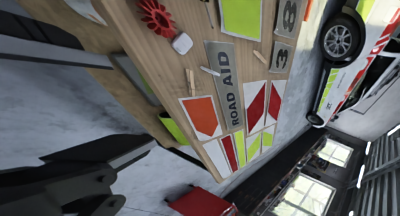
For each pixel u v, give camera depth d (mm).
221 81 437
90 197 59
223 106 508
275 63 579
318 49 2355
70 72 626
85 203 57
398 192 3223
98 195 62
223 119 563
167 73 317
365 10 1610
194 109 426
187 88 373
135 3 216
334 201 4827
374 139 7529
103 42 495
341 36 2007
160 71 304
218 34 347
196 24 301
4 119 575
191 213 1672
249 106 637
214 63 384
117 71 565
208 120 495
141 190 1353
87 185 53
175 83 342
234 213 2221
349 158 6983
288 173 4707
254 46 454
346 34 1982
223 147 690
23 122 614
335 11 2011
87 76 669
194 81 375
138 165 1164
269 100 744
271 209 4152
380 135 7202
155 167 1309
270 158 4702
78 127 754
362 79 2798
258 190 3850
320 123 4976
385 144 6015
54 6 393
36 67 558
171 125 814
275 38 503
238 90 518
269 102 757
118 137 79
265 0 385
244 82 522
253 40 425
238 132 712
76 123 739
